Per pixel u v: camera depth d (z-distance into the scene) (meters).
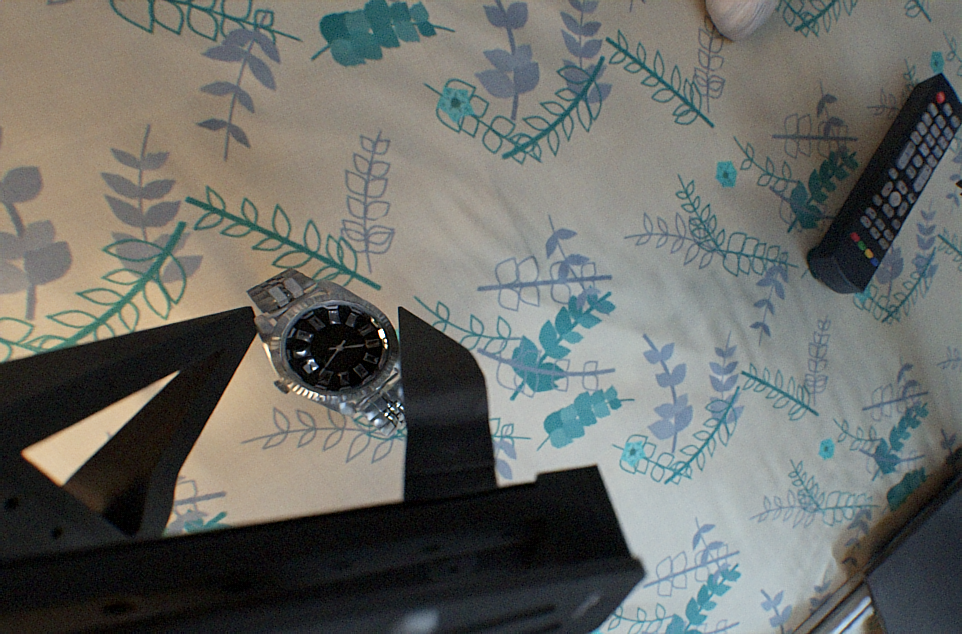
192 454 0.193
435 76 0.213
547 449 0.252
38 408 0.066
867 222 0.290
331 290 0.129
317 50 0.195
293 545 0.060
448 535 0.066
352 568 0.065
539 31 0.228
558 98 0.235
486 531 0.069
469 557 0.075
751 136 0.281
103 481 0.088
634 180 0.255
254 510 0.204
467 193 0.223
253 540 0.060
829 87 0.300
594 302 0.254
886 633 0.342
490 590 0.050
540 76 0.231
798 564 0.334
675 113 0.260
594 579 0.057
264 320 0.119
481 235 0.228
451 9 0.213
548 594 0.055
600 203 0.249
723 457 0.298
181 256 0.185
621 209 0.254
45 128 0.167
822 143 0.302
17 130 0.164
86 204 0.173
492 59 0.221
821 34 0.293
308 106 0.196
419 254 0.218
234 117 0.187
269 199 0.194
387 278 0.214
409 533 0.065
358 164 0.205
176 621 0.068
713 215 0.277
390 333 0.136
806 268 0.308
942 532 0.351
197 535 0.061
